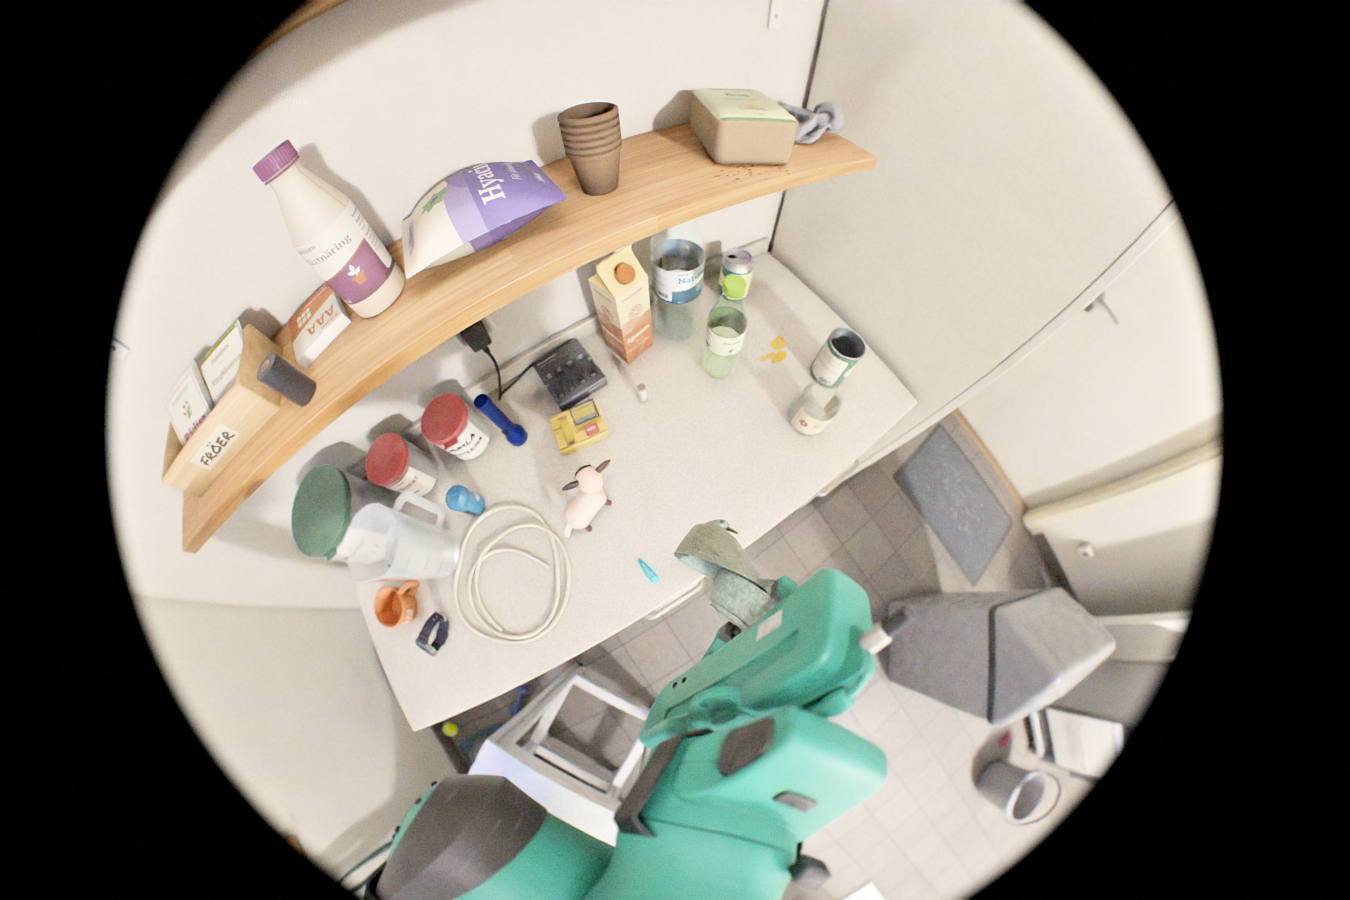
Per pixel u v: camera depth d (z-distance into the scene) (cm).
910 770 93.1
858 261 61.3
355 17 11.8
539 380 67.8
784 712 11.0
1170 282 38.8
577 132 26.2
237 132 11.9
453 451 56.5
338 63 14.4
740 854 7.7
